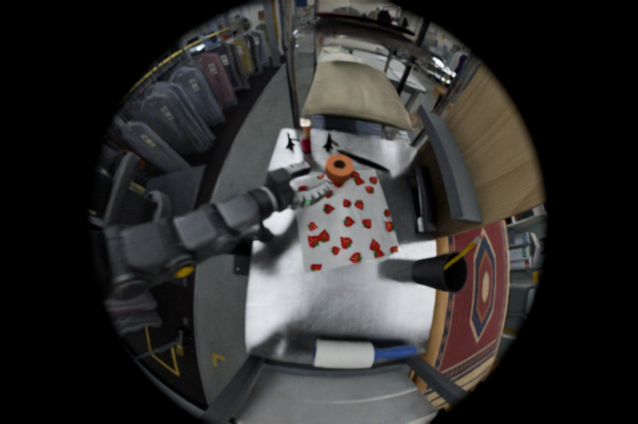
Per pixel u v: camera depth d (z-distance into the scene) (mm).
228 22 763
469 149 174
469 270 373
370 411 123
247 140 1503
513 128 68
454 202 163
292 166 239
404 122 383
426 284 221
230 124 1605
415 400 122
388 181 326
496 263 374
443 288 175
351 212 302
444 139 199
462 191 169
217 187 1333
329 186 245
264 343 228
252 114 1649
